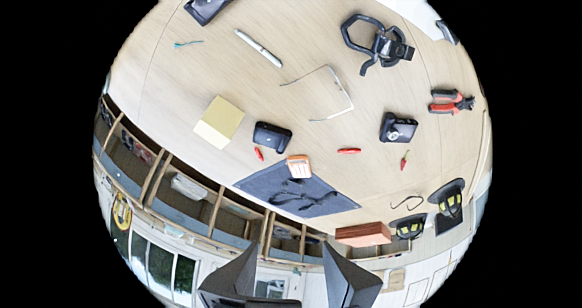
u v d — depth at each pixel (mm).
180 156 765
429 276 1555
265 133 520
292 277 3145
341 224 1247
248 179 827
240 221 2905
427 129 443
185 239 2021
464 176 602
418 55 279
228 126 459
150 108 518
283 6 261
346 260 108
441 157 527
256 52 354
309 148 596
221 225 2598
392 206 917
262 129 508
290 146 600
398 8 202
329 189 805
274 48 343
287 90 430
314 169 691
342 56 337
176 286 19913
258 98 459
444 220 939
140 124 604
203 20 255
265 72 395
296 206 1024
